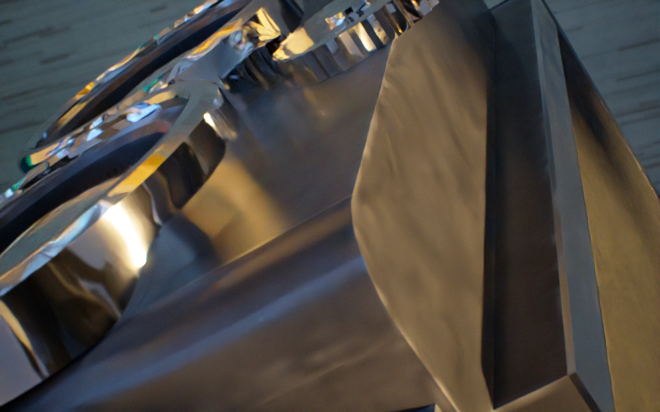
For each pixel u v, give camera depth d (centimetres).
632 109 28.9
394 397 8.4
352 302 8.3
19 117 29.0
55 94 28.6
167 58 16.8
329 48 12.0
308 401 8.6
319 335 8.4
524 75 15.5
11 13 27.2
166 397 8.8
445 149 11.8
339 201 8.8
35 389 9.5
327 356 8.4
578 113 16.2
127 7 27.2
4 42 27.7
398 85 11.4
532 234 11.4
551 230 11.2
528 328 9.9
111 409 9.0
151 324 9.1
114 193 9.4
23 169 14.5
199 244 9.8
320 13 13.7
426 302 9.0
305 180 9.7
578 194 12.9
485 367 9.5
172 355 8.8
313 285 8.4
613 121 19.7
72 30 27.5
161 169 9.7
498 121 14.6
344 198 8.7
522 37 17.0
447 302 9.4
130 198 9.4
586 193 13.4
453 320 9.4
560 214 11.4
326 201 8.9
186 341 8.8
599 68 28.2
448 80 13.4
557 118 14.2
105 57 28.0
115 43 27.7
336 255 8.4
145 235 9.5
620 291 12.4
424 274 9.3
